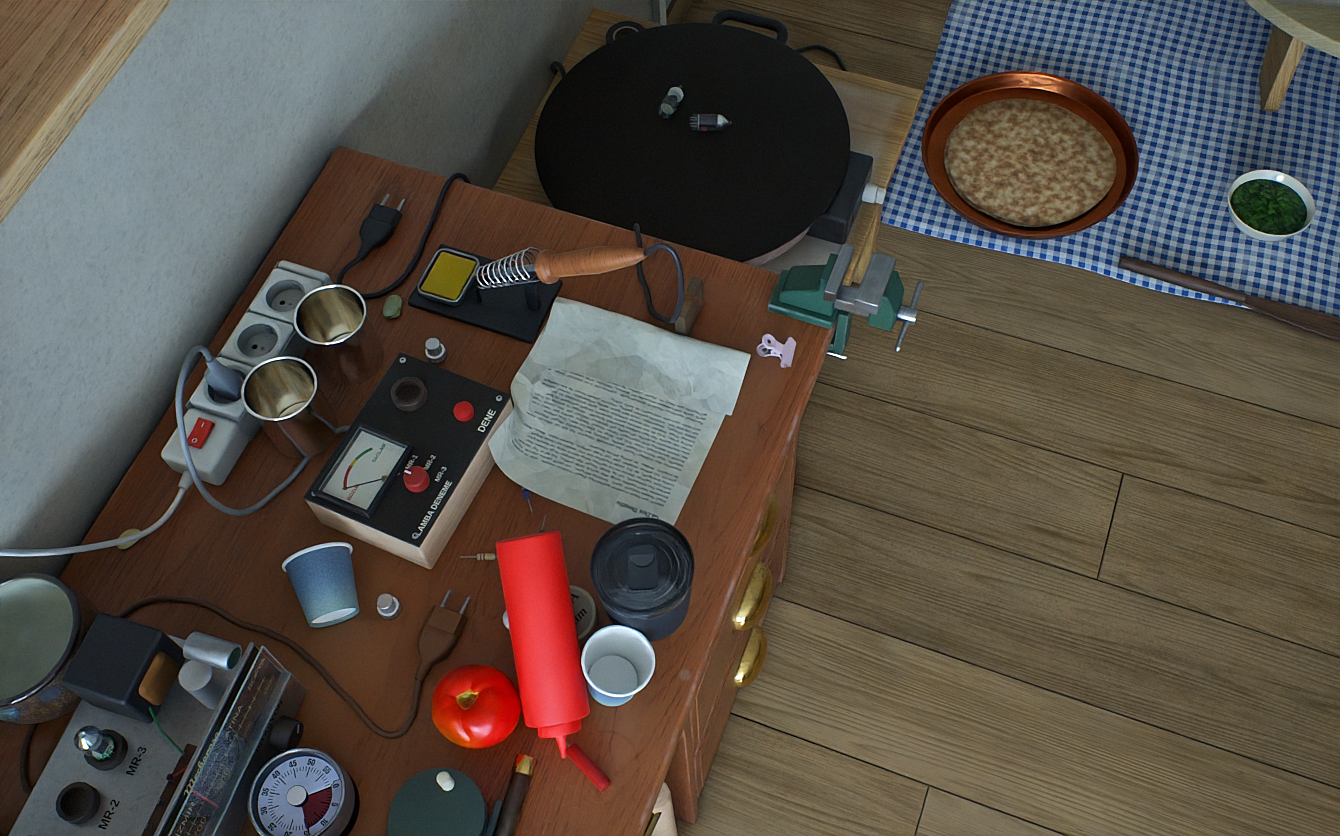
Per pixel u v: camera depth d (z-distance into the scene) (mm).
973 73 2459
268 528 1220
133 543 1212
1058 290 2222
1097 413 2107
